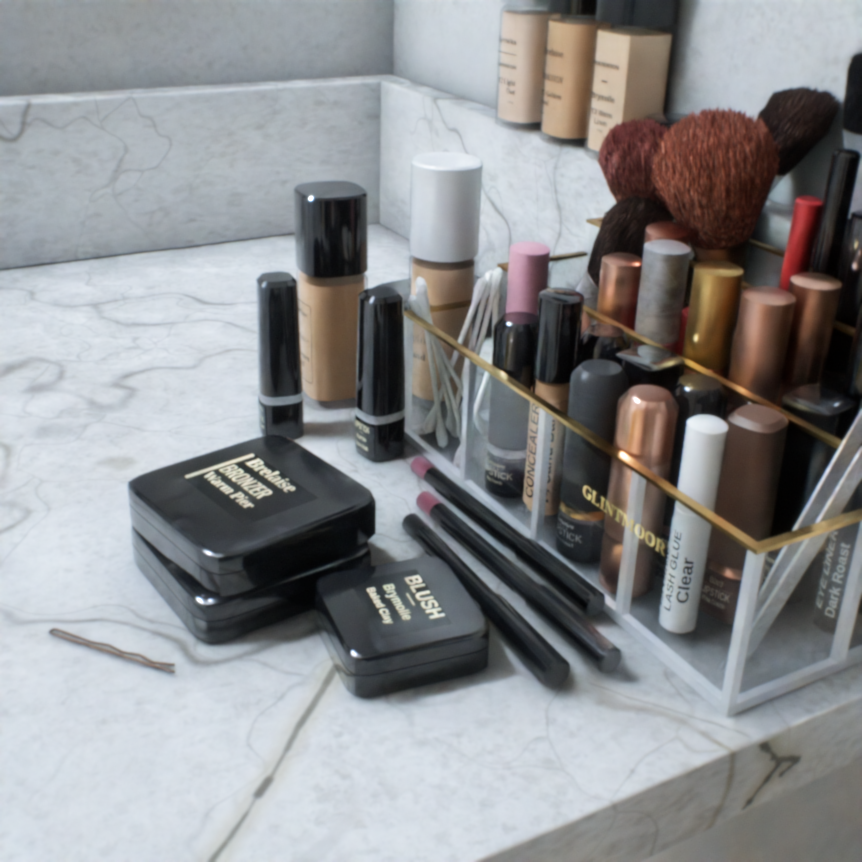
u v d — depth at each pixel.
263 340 0.477
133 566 0.406
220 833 0.294
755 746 0.333
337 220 0.488
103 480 0.462
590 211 0.590
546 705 0.343
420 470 0.466
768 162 0.418
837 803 0.457
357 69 0.783
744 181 0.414
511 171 0.649
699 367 0.394
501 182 0.660
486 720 0.336
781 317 0.369
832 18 0.459
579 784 0.314
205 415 0.520
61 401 0.529
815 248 0.401
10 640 0.365
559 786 0.313
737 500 0.358
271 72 0.753
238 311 0.645
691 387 0.371
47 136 0.678
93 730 0.328
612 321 0.433
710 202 0.420
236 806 0.303
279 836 0.294
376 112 0.779
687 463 0.346
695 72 0.533
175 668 0.354
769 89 0.495
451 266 0.507
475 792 0.310
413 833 0.296
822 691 0.353
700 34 0.526
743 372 0.380
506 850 0.293
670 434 0.364
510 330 0.419
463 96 0.720
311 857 0.288
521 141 0.634
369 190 0.800
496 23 0.672
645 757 0.324
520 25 0.601
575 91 0.577
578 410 0.384
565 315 0.393
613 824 0.312
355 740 0.327
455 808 0.304
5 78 0.674
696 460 0.343
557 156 0.607
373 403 0.471
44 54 0.679
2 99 0.667
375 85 0.770
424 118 0.726
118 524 0.431
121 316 0.632
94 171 0.700
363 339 0.463
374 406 0.471
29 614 0.378
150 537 0.385
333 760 0.319
